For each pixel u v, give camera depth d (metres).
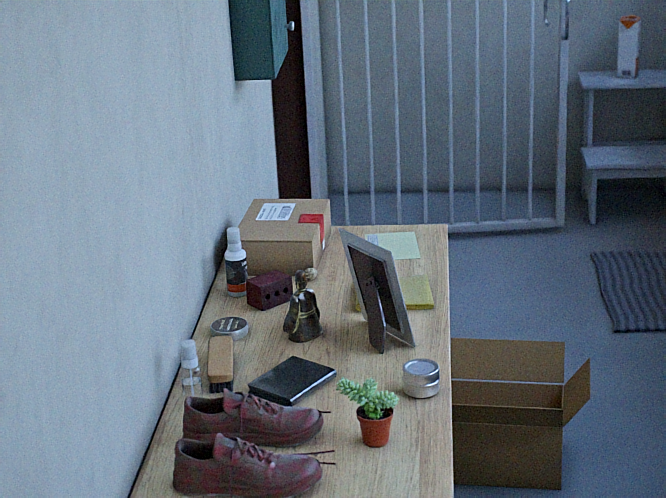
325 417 2.076
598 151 4.811
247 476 1.859
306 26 4.421
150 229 2.072
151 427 2.057
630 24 4.723
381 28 4.975
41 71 1.522
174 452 1.999
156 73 2.134
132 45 1.971
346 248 2.312
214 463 1.859
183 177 2.341
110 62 1.839
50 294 1.542
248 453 1.865
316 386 2.151
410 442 1.992
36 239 1.493
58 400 1.567
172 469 1.954
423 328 2.359
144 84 2.046
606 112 5.039
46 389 1.521
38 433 1.489
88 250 1.710
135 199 1.975
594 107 5.035
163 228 2.168
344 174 4.644
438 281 2.550
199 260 2.481
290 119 4.593
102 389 1.768
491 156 5.145
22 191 1.446
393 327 2.309
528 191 4.697
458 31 4.957
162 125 2.173
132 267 1.949
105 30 1.814
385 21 4.963
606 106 5.030
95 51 1.760
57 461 1.559
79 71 1.681
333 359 2.262
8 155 1.402
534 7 4.899
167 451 2.003
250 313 2.455
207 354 2.304
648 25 4.893
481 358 3.367
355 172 5.216
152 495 1.890
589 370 3.203
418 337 2.326
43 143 1.525
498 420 3.121
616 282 4.296
